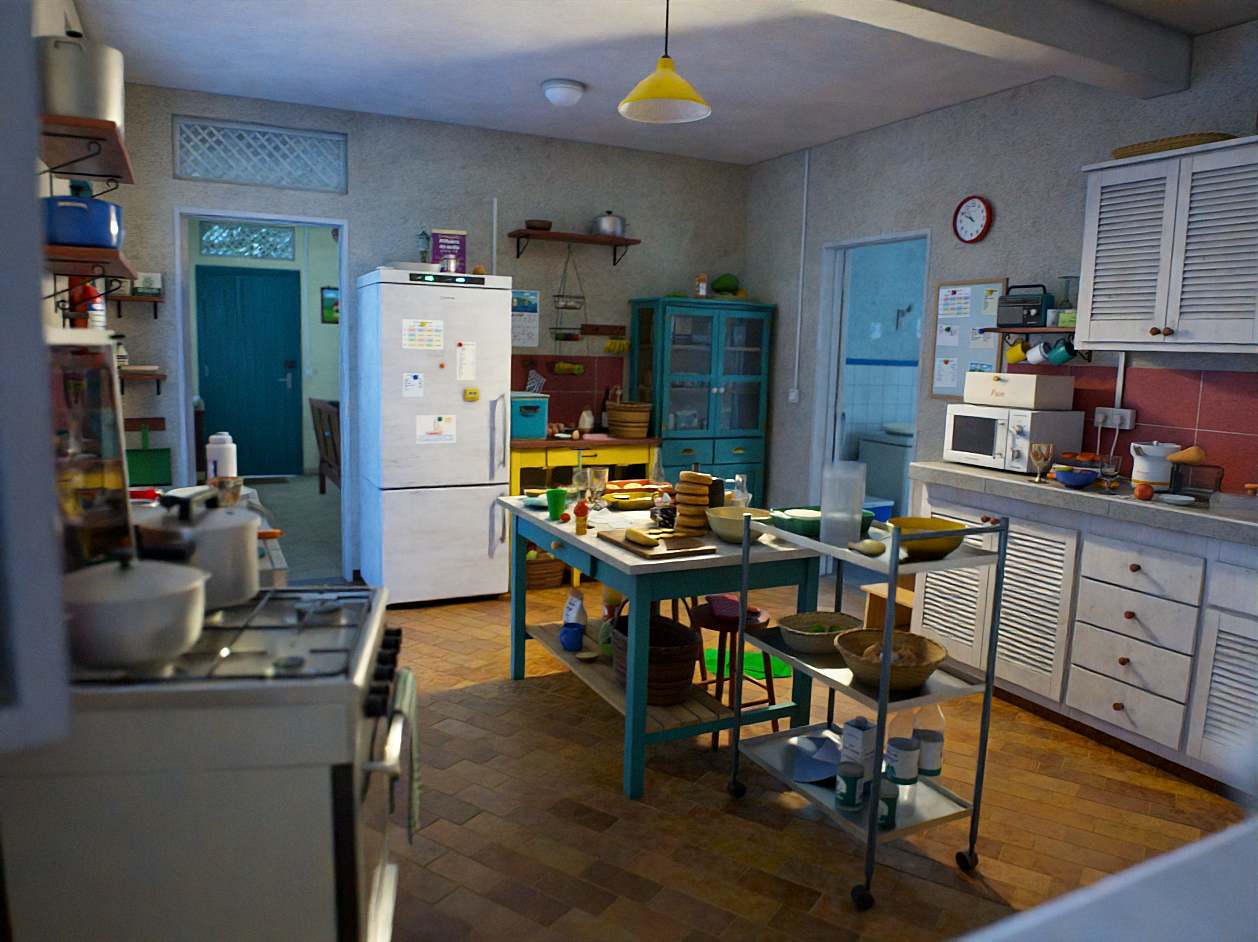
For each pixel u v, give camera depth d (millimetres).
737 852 2473
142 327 4522
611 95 4433
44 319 820
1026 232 4040
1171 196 3091
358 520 5165
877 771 2176
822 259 5363
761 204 5910
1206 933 701
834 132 5022
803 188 5502
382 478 4502
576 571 5222
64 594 1366
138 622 1379
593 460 5169
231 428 8894
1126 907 737
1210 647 2830
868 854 2211
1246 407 3187
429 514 4638
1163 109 3424
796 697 3027
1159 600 2988
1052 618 3386
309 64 4022
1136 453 3231
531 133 5271
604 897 2248
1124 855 2479
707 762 3024
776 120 4810
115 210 2242
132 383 4537
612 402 5569
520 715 3371
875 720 3411
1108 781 2932
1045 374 3971
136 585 1402
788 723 3365
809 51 3686
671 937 2097
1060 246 3882
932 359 4580
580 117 4875
